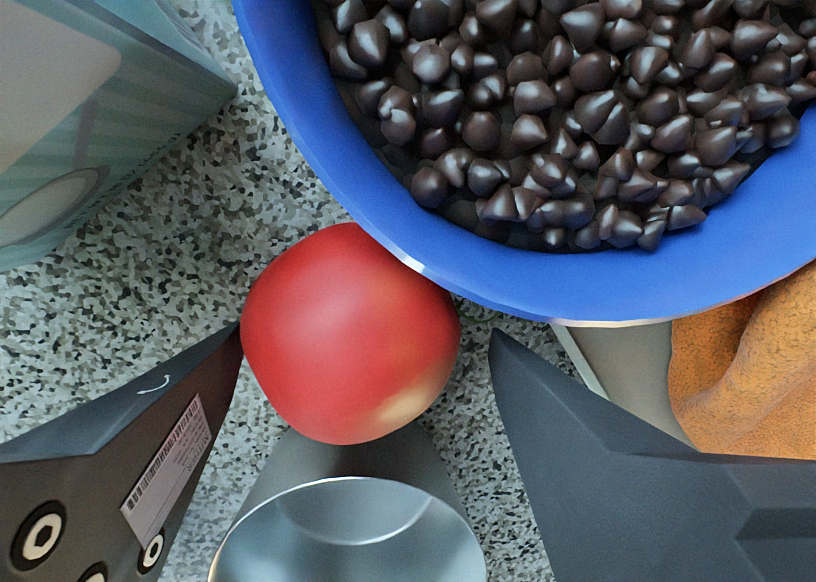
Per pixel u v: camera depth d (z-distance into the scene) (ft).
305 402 0.319
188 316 0.513
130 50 0.257
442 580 0.525
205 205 0.478
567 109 0.328
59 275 0.486
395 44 0.302
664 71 0.318
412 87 0.319
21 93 0.225
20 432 0.537
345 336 0.309
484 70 0.307
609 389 0.558
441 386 0.361
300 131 0.256
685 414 0.519
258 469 0.582
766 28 0.303
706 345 0.510
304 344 0.313
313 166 0.265
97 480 0.225
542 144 0.334
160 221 0.479
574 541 0.284
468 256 0.326
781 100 0.319
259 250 0.497
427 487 0.413
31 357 0.510
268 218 0.488
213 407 0.345
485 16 0.280
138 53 0.265
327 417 0.321
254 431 0.565
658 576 0.214
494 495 0.630
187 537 0.604
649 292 0.329
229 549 0.458
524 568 0.677
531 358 0.355
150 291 0.500
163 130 0.396
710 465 0.183
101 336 0.510
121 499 0.245
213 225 0.485
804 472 0.178
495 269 0.328
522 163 0.342
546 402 0.311
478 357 0.562
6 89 0.215
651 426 0.271
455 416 0.585
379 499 0.610
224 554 0.444
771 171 0.363
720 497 0.178
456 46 0.303
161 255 0.489
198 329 0.518
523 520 0.649
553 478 0.306
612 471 0.244
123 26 0.238
